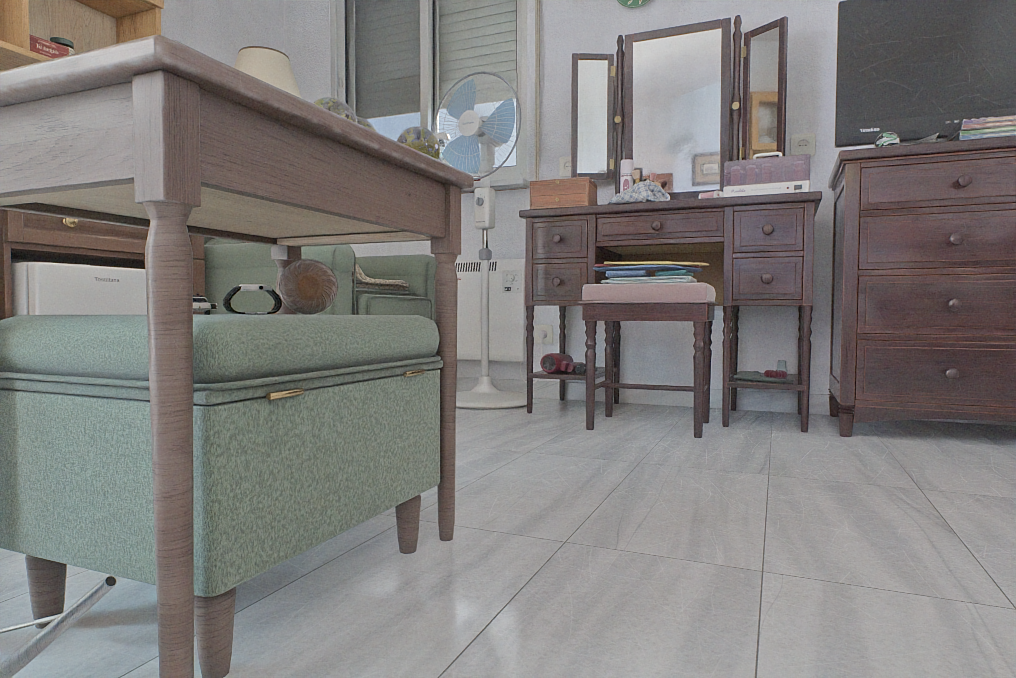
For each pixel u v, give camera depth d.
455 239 1.021
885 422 2.197
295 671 0.663
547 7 2.734
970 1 1.952
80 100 0.590
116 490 0.648
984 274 1.779
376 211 0.838
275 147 0.669
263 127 0.653
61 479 0.681
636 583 0.882
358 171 0.800
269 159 0.661
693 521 1.145
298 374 0.697
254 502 0.650
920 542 1.044
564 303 2.289
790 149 2.381
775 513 1.193
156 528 0.562
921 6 2.001
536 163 2.745
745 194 2.066
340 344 0.765
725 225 2.067
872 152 1.856
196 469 0.603
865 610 0.804
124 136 0.569
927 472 1.505
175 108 0.546
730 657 0.693
